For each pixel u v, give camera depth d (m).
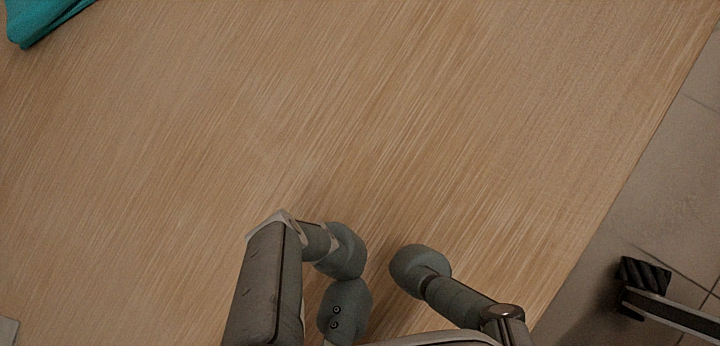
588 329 1.005
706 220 0.962
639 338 0.972
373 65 0.320
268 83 0.342
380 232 0.304
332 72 0.328
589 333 1.004
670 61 0.266
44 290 0.380
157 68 0.373
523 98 0.289
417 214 0.299
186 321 0.336
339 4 0.334
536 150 0.283
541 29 0.291
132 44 0.385
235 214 0.336
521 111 0.289
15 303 0.388
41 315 0.378
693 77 1.005
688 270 0.961
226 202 0.339
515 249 0.279
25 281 0.388
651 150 1.014
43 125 0.404
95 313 0.361
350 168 0.316
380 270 0.301
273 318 0.096
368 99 0.318
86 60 0.399
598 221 0.268
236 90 0.349
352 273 0.232
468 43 0.304
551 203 0.277
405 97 0.311
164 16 0.379
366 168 0.312
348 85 0.324
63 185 0.388
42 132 0.404
